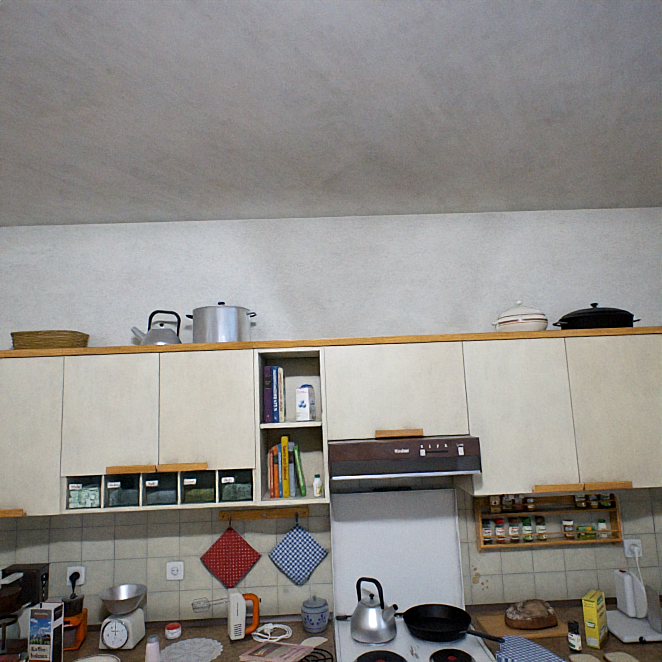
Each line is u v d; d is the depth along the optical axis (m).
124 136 1.779
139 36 1.306
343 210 2.548
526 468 2.149
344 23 1.290
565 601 2.384
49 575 2.352
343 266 2.595
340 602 2.327
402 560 2.362
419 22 1.297
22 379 2.151
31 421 2.128
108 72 1.440
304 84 1.530
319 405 2.475
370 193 2.352
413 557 2.365
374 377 2.188
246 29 1.297
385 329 2.554
